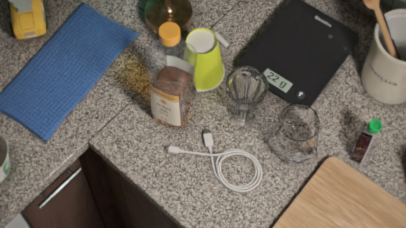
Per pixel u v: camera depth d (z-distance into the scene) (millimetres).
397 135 1414
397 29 1407
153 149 1402
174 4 1524
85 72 1474
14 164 1387
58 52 1497
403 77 1348
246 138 1413
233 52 1501
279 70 1456
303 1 1534
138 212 1736
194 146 1405
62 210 1631
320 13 1520
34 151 1400
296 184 1369
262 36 1493
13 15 1485
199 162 1390
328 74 1452
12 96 1450
